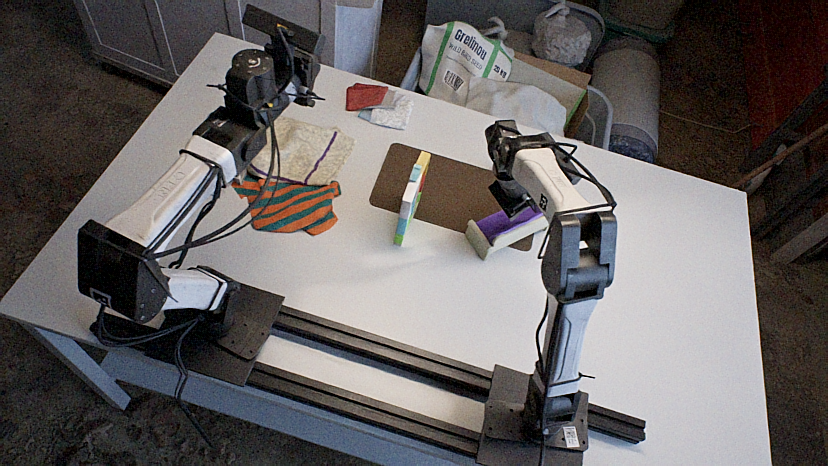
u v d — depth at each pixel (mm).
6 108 2217
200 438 1658
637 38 2557
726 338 1275
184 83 1469
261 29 813
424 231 1319
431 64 2041
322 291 1196
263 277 1195
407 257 1273
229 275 1186
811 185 2096
